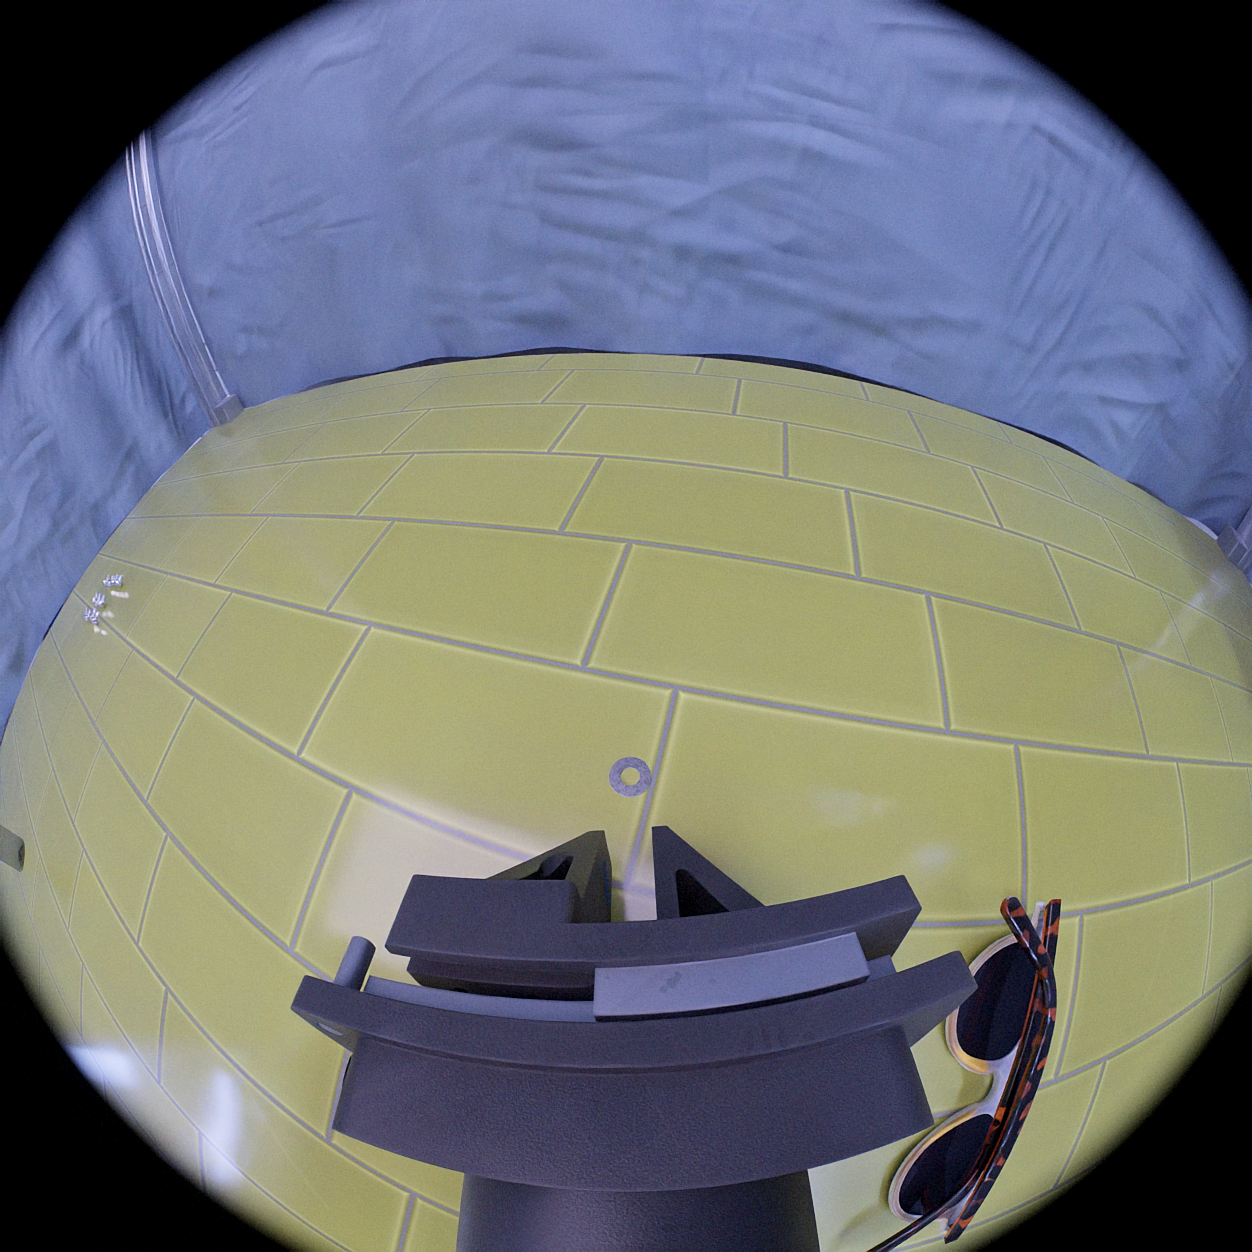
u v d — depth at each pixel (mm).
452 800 142
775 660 169
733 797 139
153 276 225
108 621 224
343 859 128
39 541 207
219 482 331
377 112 168
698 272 301
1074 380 239
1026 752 134
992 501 228
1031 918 96
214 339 387
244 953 100
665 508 225
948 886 111
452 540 222
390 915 117
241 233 254
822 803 135
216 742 155
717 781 143
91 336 182
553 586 198
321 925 112
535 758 151
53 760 136
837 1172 56
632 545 210
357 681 173
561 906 64
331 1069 79
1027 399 278
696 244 279
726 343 357
